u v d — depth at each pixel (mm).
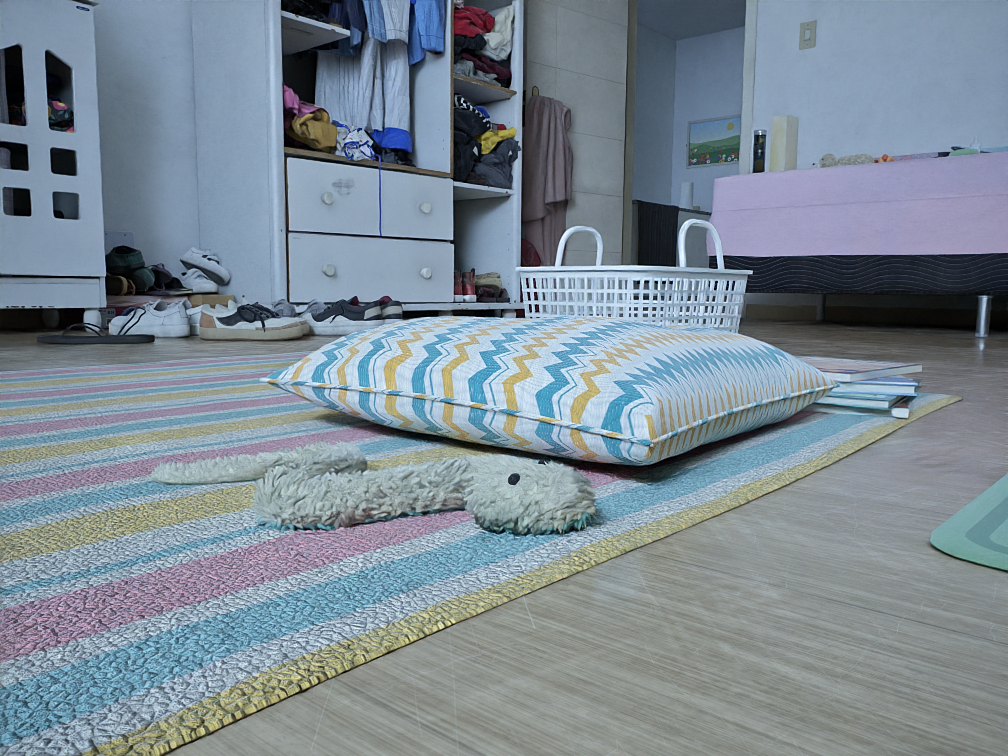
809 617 344
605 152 4338
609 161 4363
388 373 667
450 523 457
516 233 3447
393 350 670
